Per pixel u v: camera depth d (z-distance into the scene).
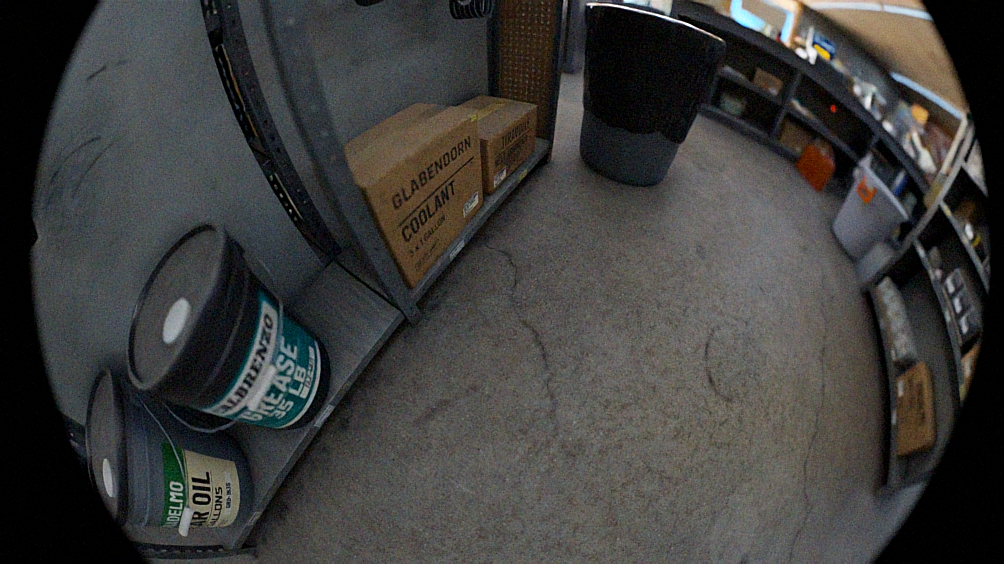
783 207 1.088
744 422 0.457
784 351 0.567
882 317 0.436
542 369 0.608
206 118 0.239
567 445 0.488
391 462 0.445
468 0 0.450
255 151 0.492
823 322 0.603
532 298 0.736
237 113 0.438
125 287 0.133
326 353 0.498
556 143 1.299
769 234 0.928
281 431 0.368
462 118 0.558
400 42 0.564
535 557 0.313
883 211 0.509
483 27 0.804
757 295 0.718
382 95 0.611
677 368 0.589
